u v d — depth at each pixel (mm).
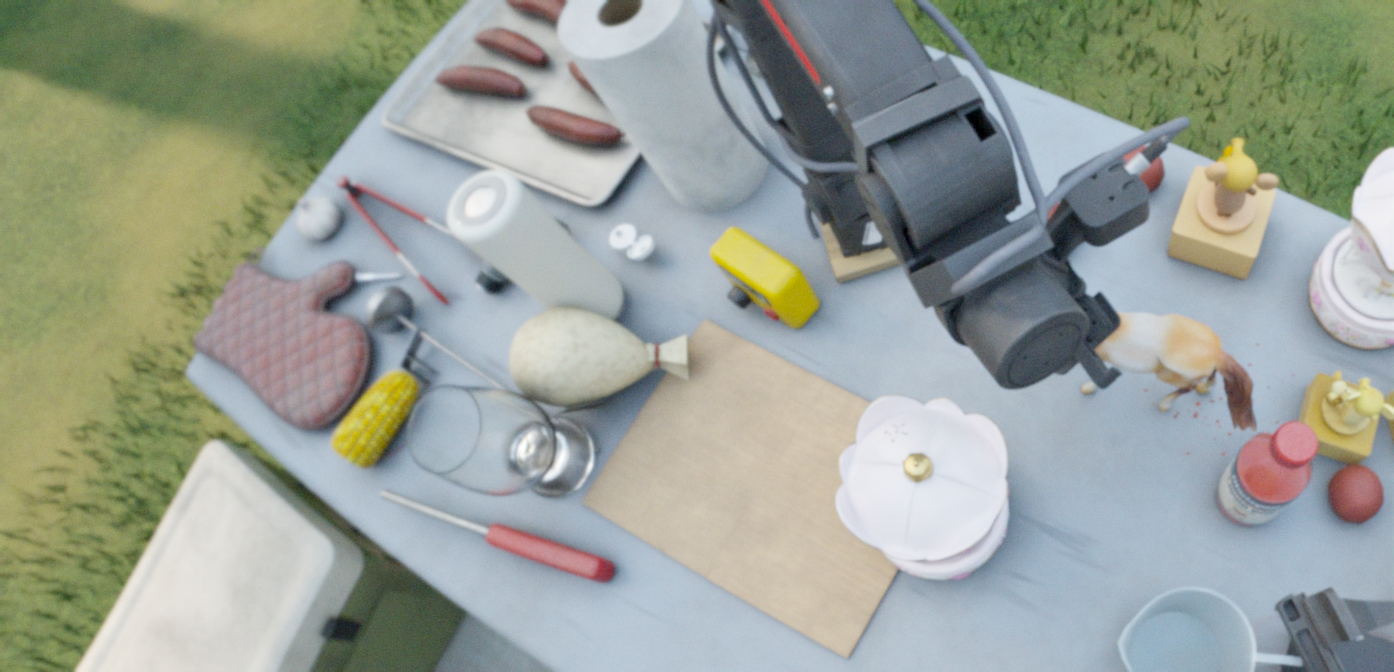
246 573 979
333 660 1052
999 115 845
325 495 690
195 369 719
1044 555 709
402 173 801
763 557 693
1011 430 742
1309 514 731
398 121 819
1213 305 788
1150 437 746
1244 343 778
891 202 383
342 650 1066
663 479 709
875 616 687
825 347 758
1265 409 759
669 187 765
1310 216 824
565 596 677
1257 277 800
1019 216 808
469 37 861
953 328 444
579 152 812
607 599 678
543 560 654
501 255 590
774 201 803
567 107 830
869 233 738
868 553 698
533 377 629
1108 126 846
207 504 1004
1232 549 718
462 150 808
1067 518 720
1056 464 734
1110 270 795
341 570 1018
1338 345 782
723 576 686
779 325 762
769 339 757
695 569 686
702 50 642
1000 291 421
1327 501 735
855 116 366
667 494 705
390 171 801
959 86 374
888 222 388
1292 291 797
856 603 685
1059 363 465
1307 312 791
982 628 688
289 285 727
